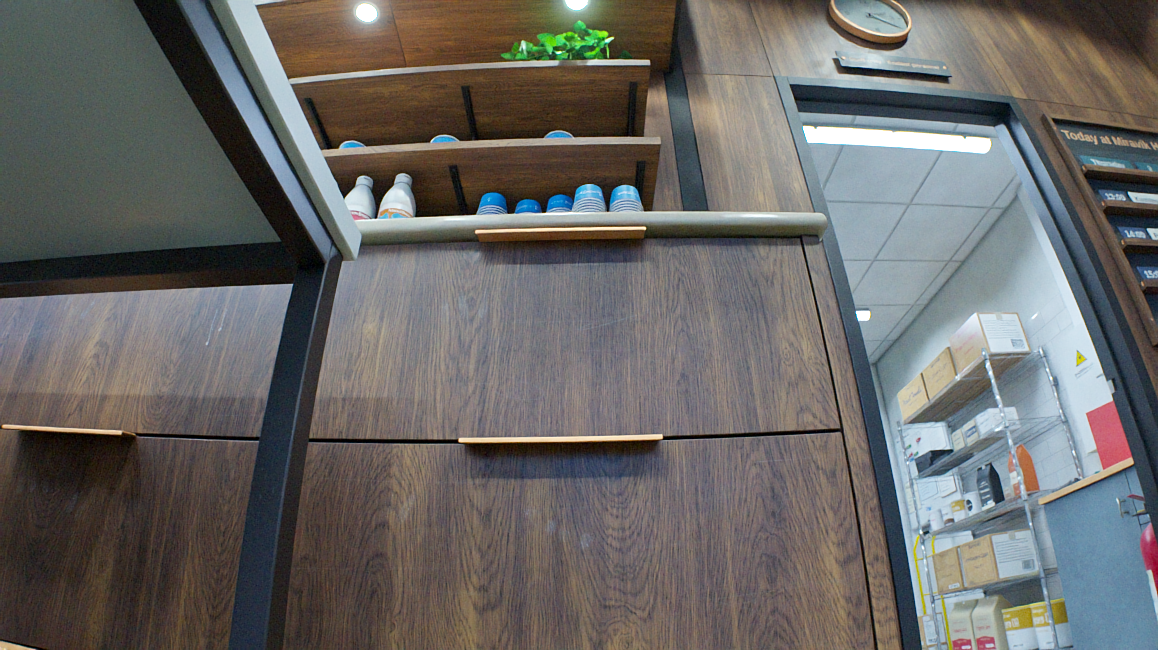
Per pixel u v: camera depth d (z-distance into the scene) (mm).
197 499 590
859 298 4427
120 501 584
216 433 627
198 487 597
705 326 696
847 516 591
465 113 1732
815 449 626
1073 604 2327
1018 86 2067
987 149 2939
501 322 697
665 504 600
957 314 4108
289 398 479
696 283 723
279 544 426
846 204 3476
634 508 598
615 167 1524
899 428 4156
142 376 658
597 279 725
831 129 2904
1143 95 2116
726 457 623
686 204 1732
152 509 582
